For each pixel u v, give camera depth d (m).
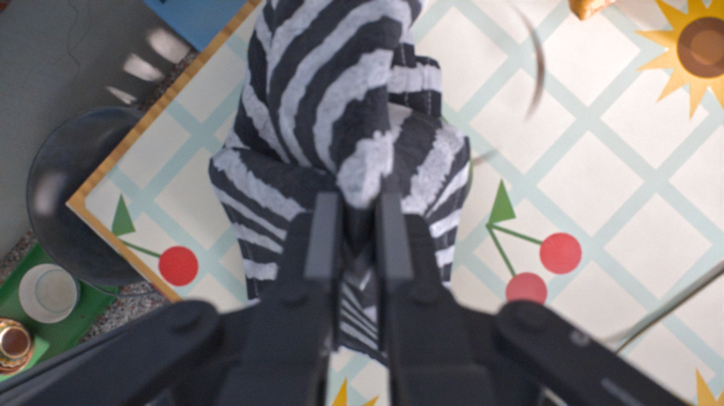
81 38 0.737
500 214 0.257
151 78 0.964
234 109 0.260
